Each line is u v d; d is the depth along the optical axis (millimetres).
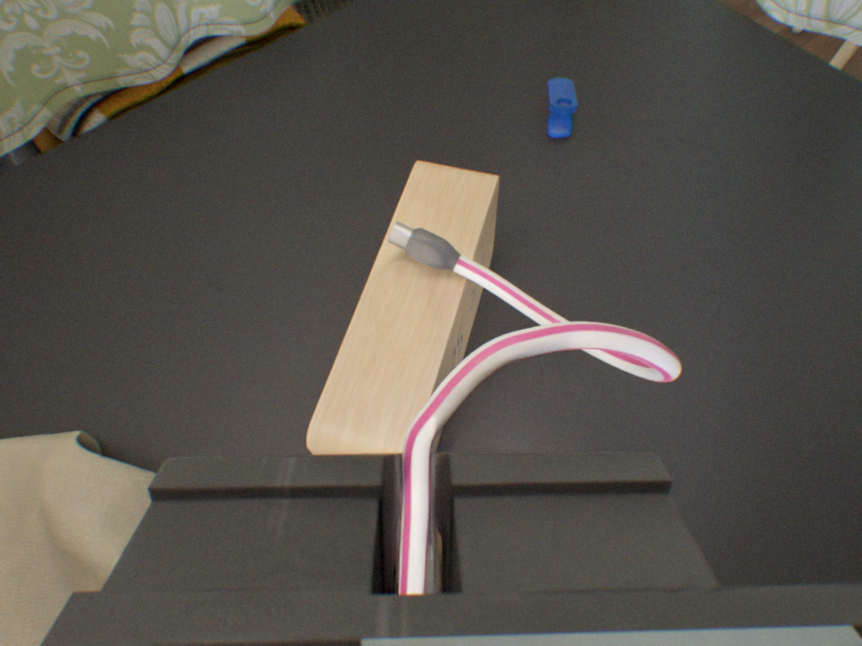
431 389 217
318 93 403
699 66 408
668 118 384
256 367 302
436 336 228
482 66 413
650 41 422
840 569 249
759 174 358
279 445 281
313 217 349
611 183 357
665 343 303
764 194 350
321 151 376
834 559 251
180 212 354
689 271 324
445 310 234
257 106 398
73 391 297
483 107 393
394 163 369
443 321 231
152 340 311
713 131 377
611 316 312
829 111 383
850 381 290
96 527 226
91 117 563
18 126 378
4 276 334
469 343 306
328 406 215
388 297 237
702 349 301
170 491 61
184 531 58
